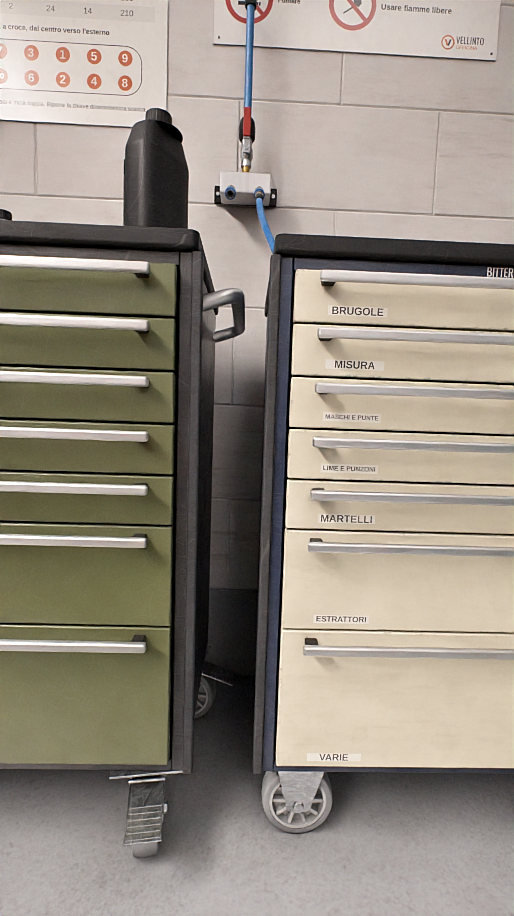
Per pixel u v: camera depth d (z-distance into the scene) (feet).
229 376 3.999
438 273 2.232
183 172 2.532
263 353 3.987
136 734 2.353
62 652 2.299
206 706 3.603
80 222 3.835
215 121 3.790
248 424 4.046
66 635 2.290
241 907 2.270
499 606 2.342
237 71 3.757
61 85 3.714
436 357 2.207
